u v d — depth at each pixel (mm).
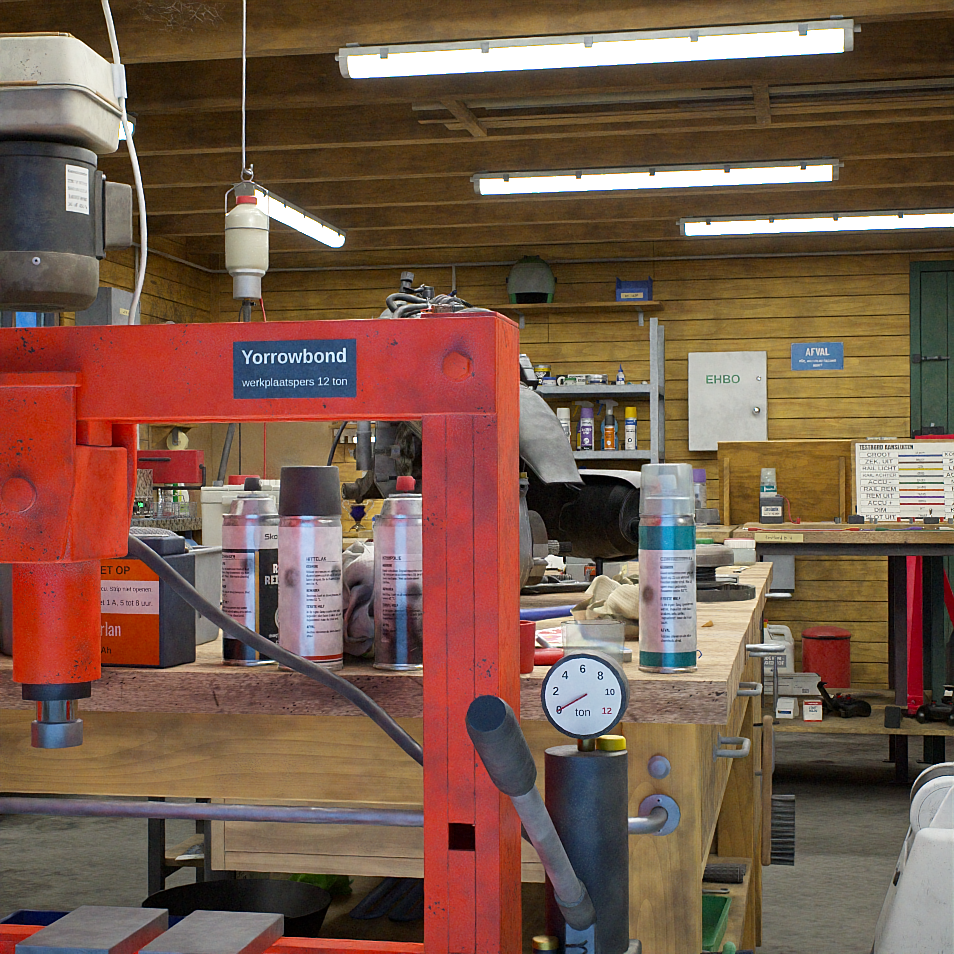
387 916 2853
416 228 8007
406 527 1661
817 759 6354
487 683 1311
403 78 4939
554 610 2067
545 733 1637
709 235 7747
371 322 1322
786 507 5974
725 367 7920
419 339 1315
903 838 4946
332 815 1601
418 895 2981
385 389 1320
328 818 1601
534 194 6686
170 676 1666
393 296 2637
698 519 5678
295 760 1685
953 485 5662
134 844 4914
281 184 6884
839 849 4800
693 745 1599
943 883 3161
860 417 7956
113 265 7362
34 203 2154
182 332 1352
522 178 6086
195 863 3803
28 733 1739
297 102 5001
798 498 5950
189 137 5695
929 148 5820
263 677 1648
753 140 5932
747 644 2137
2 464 1369
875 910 4118
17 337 1378
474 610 1313
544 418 2342
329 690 1635
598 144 6036
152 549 1695
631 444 7821
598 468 8185
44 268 2154
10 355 1379
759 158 5929
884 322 7931
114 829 5130
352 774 1674
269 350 1337
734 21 4164
